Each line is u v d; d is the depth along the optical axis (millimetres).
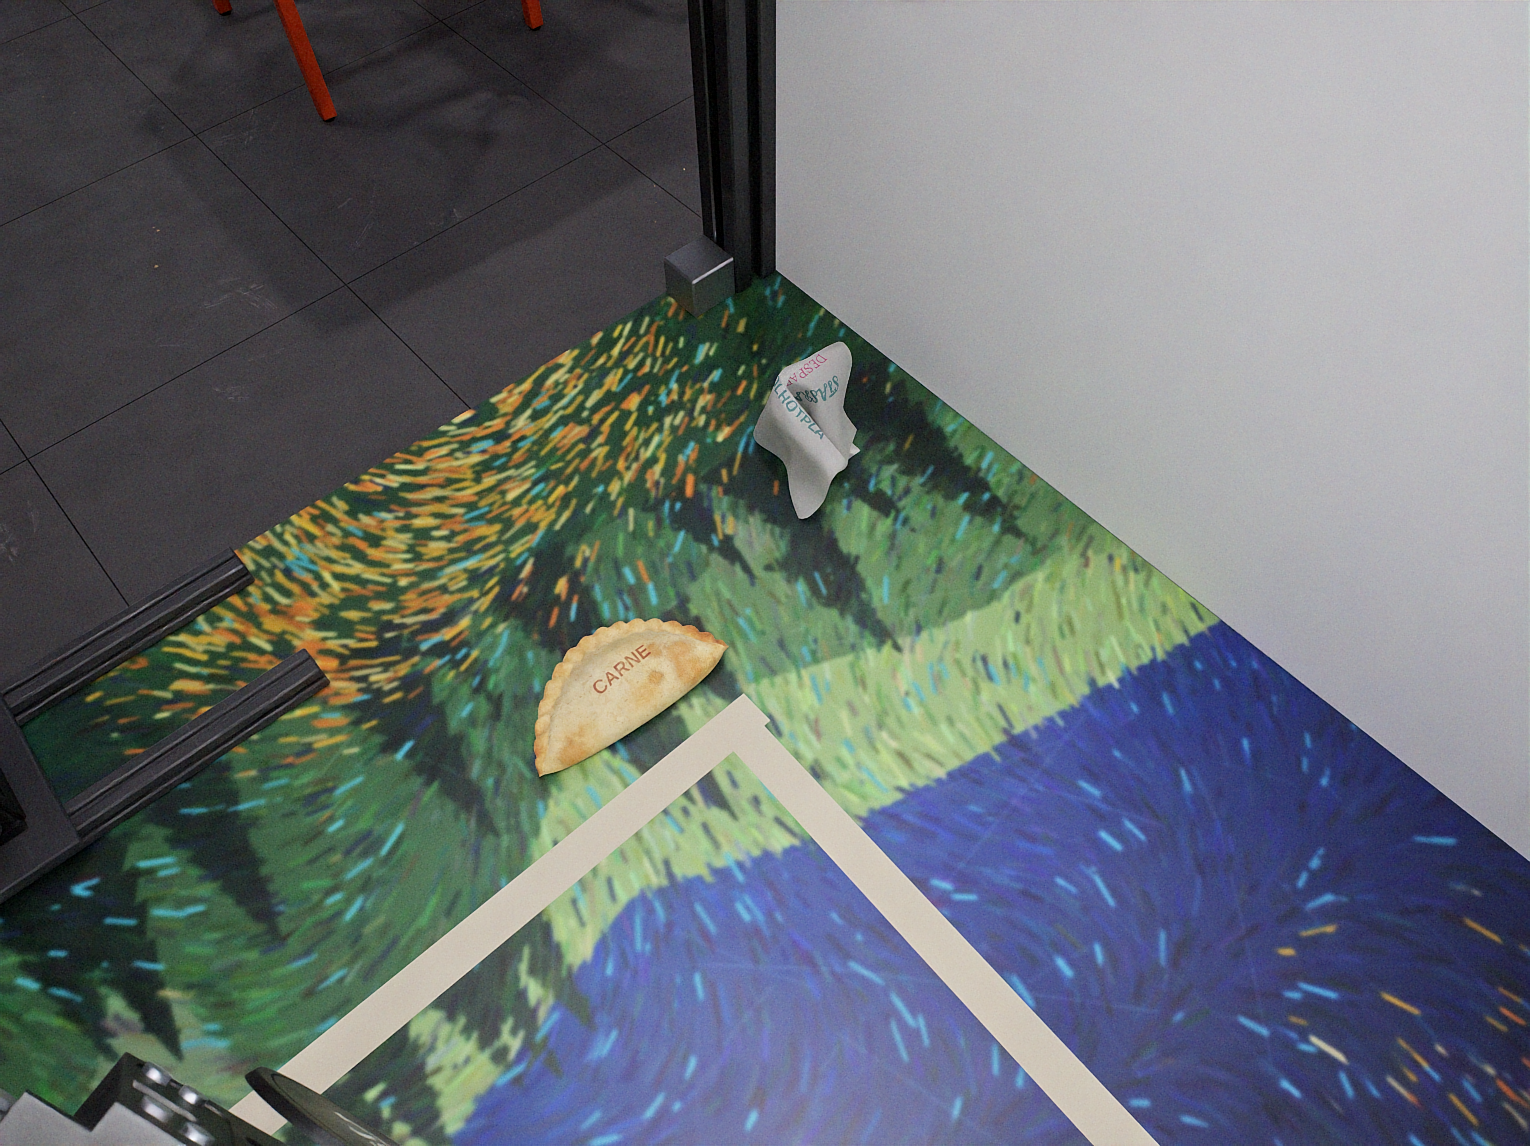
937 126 618
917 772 623
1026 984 560
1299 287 498
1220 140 486
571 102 2284
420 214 2099
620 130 2233
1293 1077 536
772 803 614
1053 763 625
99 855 601
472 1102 533
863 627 674
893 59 615
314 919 581
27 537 1701
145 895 589
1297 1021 550
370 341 1920
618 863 596
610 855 598
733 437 756
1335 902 581
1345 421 520
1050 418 690
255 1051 546
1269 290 511
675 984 562
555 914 581
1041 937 573
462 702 649
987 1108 530
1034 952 569
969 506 722
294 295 1984
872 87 641
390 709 647
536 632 674
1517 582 498
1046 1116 528
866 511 721
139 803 609
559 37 2411
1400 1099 530
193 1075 540
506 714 644
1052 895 585
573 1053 544
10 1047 548
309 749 633
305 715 645
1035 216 600
